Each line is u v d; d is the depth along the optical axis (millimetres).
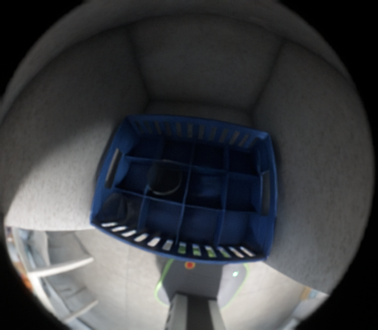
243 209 280
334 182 53
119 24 70
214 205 291
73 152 161
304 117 119
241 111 409
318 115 78
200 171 303
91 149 214
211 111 411
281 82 165
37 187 77
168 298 346
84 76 119
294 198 149
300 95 113
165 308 452
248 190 296
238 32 116
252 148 305
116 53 161
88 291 431
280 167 214
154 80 351
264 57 159
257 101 334
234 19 76
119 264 624
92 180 230
